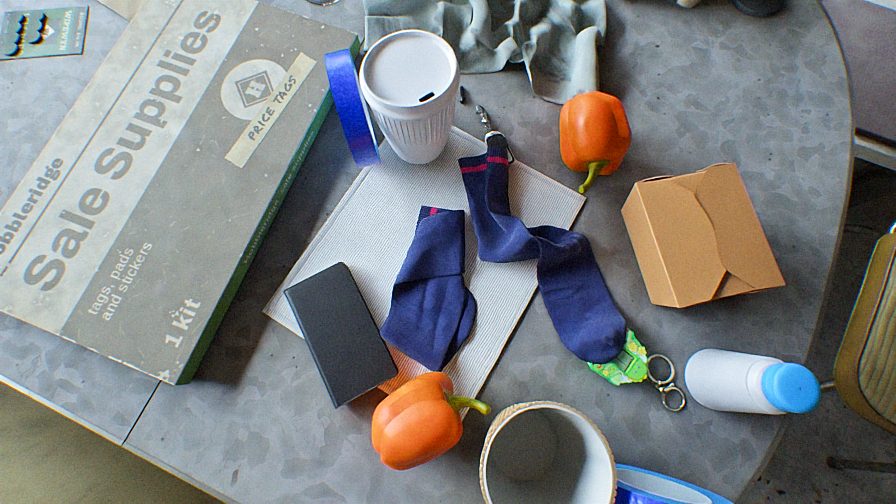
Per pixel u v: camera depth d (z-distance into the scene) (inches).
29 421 18.86
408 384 14.70
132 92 18.97
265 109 18.72
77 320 16.40
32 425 18.78
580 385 16.89
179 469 16.14
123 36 19.73
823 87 20.33
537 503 14.10
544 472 15.96
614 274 18.03
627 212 17.96
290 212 18.76
